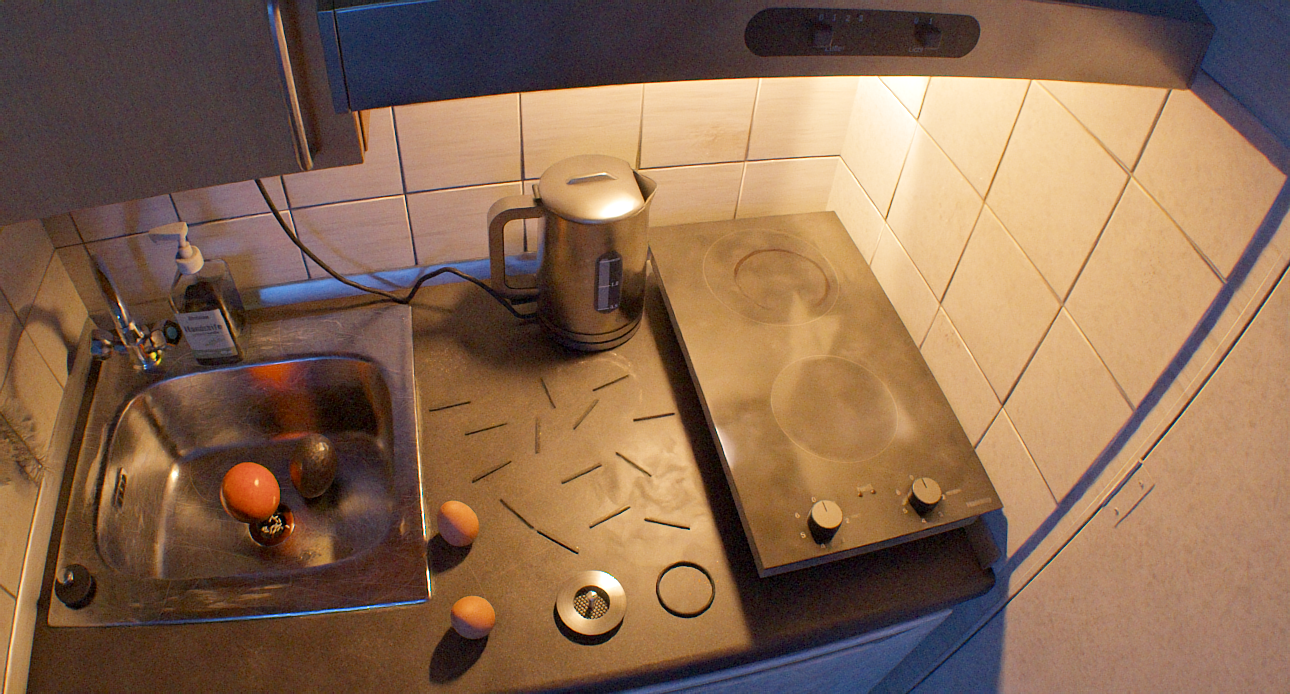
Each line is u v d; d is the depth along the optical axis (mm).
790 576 787
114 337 916
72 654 676
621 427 918
